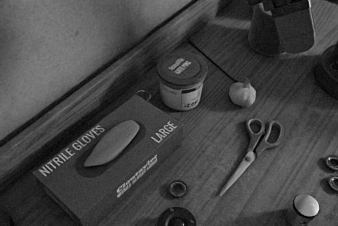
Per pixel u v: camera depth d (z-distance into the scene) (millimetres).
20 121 595
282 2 380
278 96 748
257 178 608
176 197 580
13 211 564
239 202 577
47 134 608
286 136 673
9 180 584
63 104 620
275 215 561
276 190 592
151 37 760
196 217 558
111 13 656
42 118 597
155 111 629
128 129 584
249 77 789
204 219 556
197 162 631
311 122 697
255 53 849
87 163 539
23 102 580
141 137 588
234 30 916
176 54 701
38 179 533
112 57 724
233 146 656
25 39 522
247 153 635
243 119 702
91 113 689
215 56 841
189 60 687
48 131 607
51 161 554
